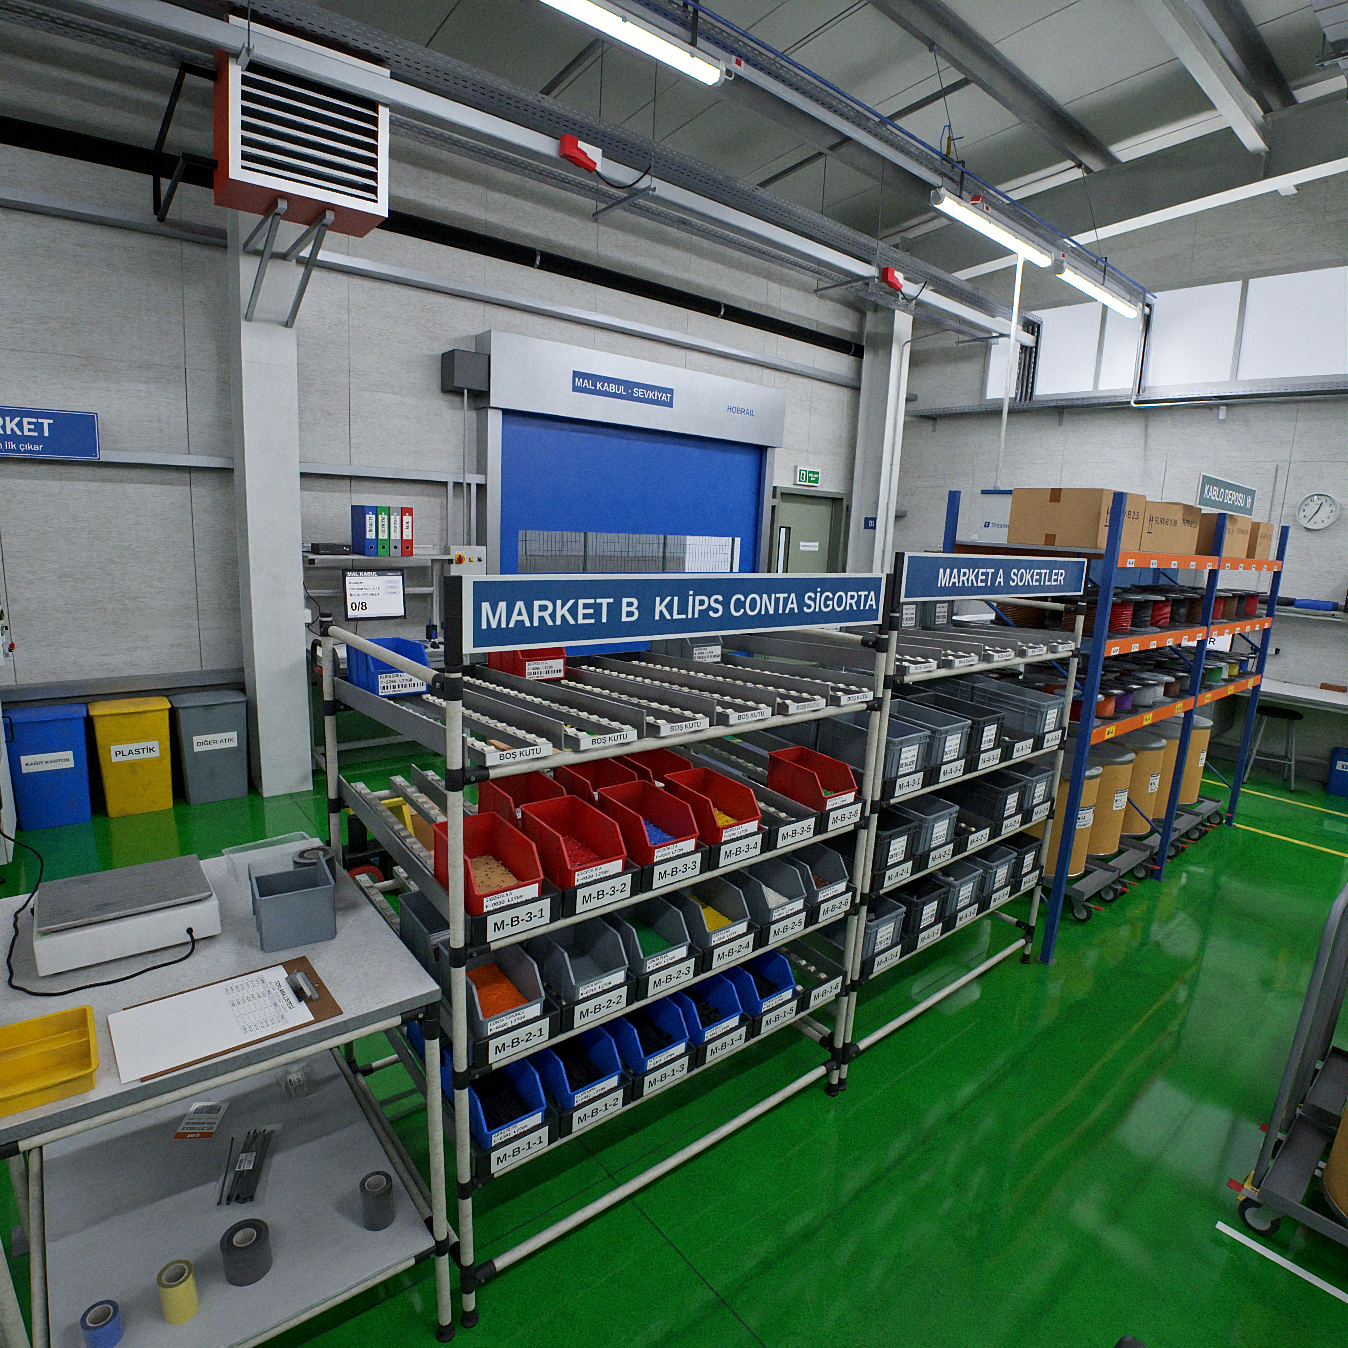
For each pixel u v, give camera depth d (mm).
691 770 2073
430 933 1917
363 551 4882
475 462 5736
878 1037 2550
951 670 2404
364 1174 1695
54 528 4200
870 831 2289
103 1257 1429
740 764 2539
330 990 1412
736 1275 1806
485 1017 1591
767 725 1898
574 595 1490
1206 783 5908
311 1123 1832
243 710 4610
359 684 1975
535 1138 1655
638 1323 1676
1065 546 3132
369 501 5301
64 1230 1476
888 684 2196
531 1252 1841
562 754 1536
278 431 4398
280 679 4661
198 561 4702
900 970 3180
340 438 5101
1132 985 3109
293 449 4468
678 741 1719
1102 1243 1906
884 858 2373
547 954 1753
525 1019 1594
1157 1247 1891
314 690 5184
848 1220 1973
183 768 4509
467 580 1345
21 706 4246
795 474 7889
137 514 4448
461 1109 1529
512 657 2173
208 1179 1642
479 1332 1633
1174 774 4024
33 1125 1046
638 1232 1915
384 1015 1379
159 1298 1362
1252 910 3796
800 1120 2328
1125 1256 1866
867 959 2400
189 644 4754
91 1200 1555
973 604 5646
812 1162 2165
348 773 5245
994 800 2823
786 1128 2293
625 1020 1894
